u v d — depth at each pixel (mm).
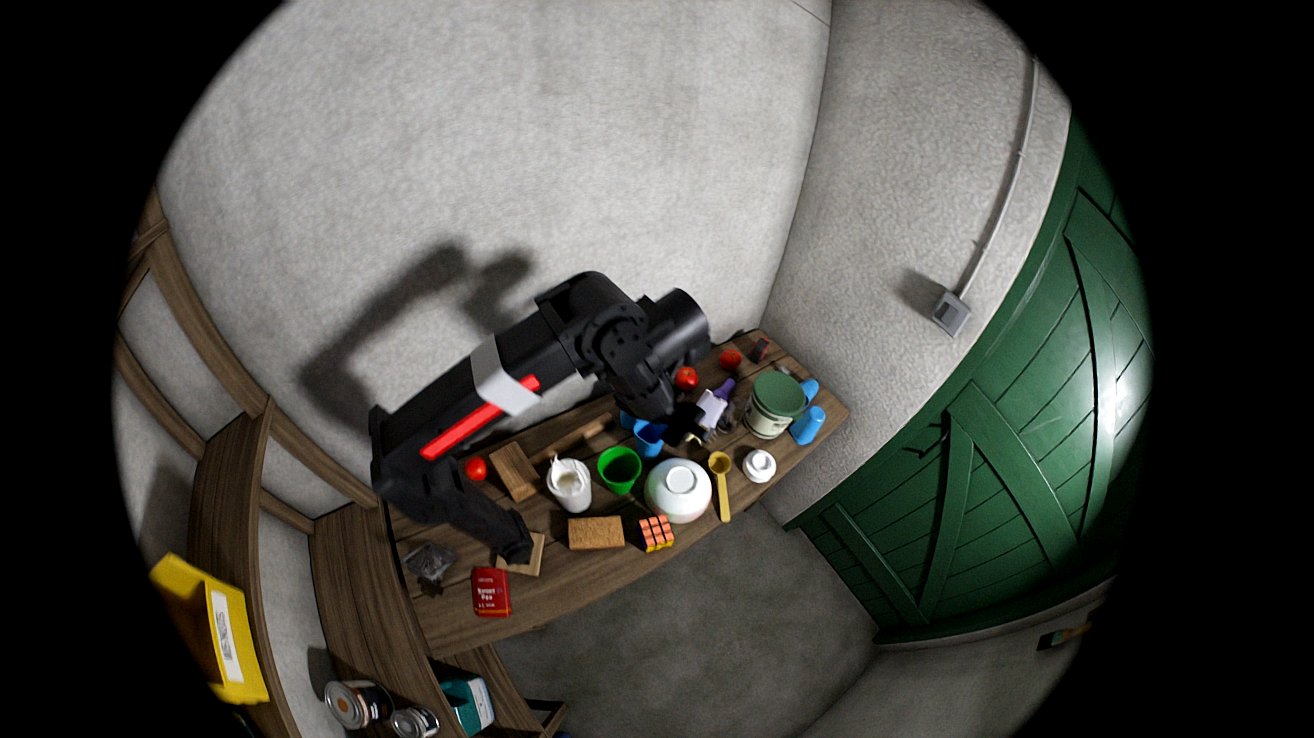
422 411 226
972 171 274
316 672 222
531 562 554
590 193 462
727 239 702
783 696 814
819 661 905
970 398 504
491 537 402
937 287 480
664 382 355
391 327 420
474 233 407
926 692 379
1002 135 159
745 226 700
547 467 711
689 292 769
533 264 503
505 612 484
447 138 283
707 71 361
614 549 595
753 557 1296
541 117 329
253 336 244
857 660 862
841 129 490
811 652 945
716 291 822
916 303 547
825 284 774
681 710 819
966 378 477
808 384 832
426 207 336
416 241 360
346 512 553
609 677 929
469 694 493
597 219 505
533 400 258
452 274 431
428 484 247
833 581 1172
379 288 367
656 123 413
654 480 646
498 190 381
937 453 647
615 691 884
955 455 573
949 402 554
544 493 669
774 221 738
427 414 223
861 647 905
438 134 272
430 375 527
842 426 897
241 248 165
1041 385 303
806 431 732
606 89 334
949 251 417
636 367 304
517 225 438
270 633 177
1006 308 332
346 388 424
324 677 232
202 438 201
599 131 386
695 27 282
